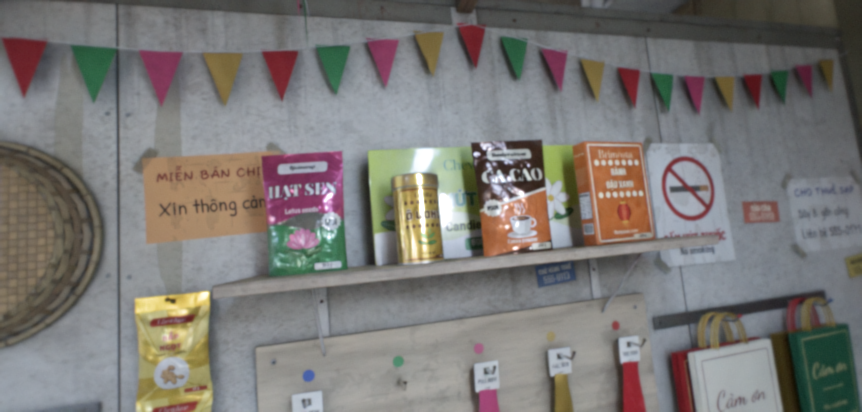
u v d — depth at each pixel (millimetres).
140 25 696
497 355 765
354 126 769
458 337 750
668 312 896
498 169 657
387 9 813
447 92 826
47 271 581
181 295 643
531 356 782
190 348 627
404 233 597
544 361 787
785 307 976
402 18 819
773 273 987
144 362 611
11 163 591
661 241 648
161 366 615
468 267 560
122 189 658
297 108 746
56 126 646
